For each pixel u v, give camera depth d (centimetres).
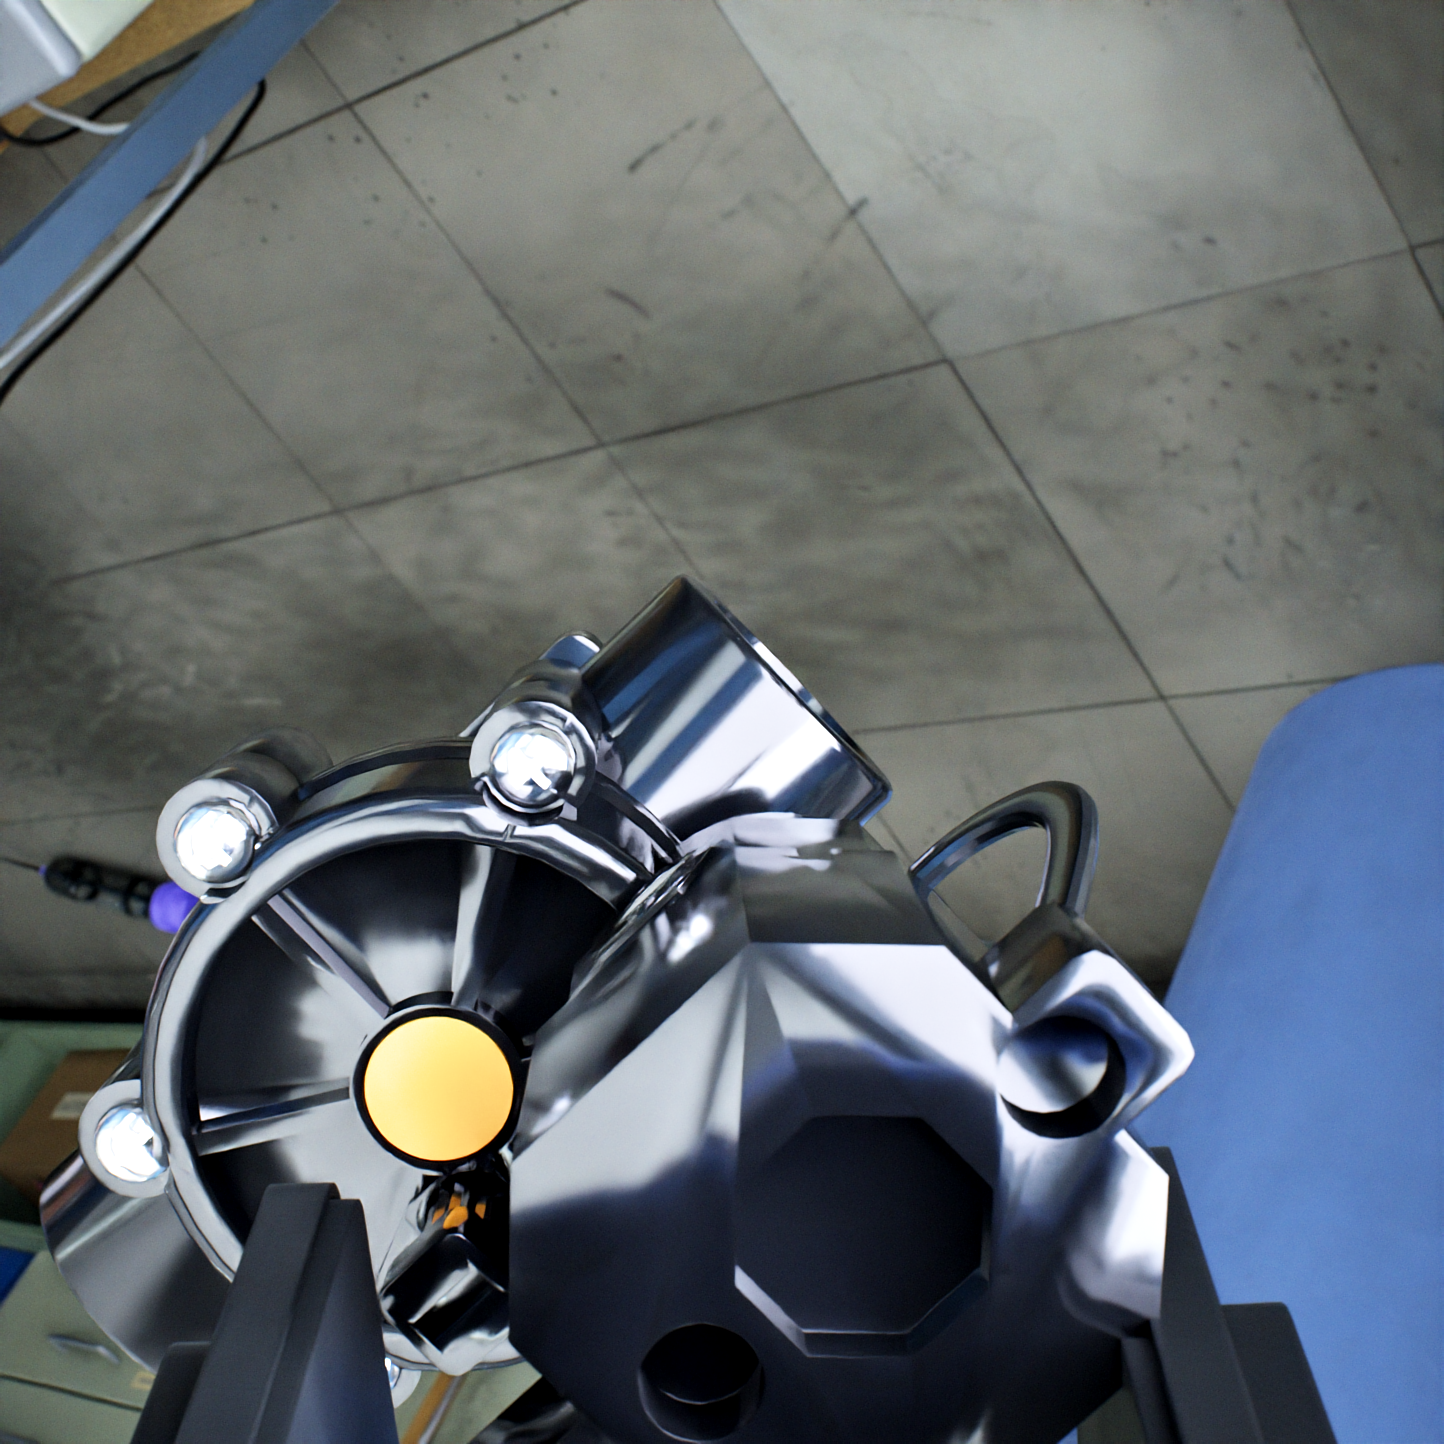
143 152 129.2
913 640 209.9
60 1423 282.4
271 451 236.2
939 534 197.7
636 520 216.2
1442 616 177.2
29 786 327.3
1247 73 150.2
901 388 186.9
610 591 226.4
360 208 201.8
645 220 186.5
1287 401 168.8
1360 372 163.7
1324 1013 159.7
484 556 232.0
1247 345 166.8
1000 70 159.4
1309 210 155.8
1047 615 198.8
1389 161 149.8
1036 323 175.0
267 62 136.7
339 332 216.2
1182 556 185.8
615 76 176.5
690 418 201.9
